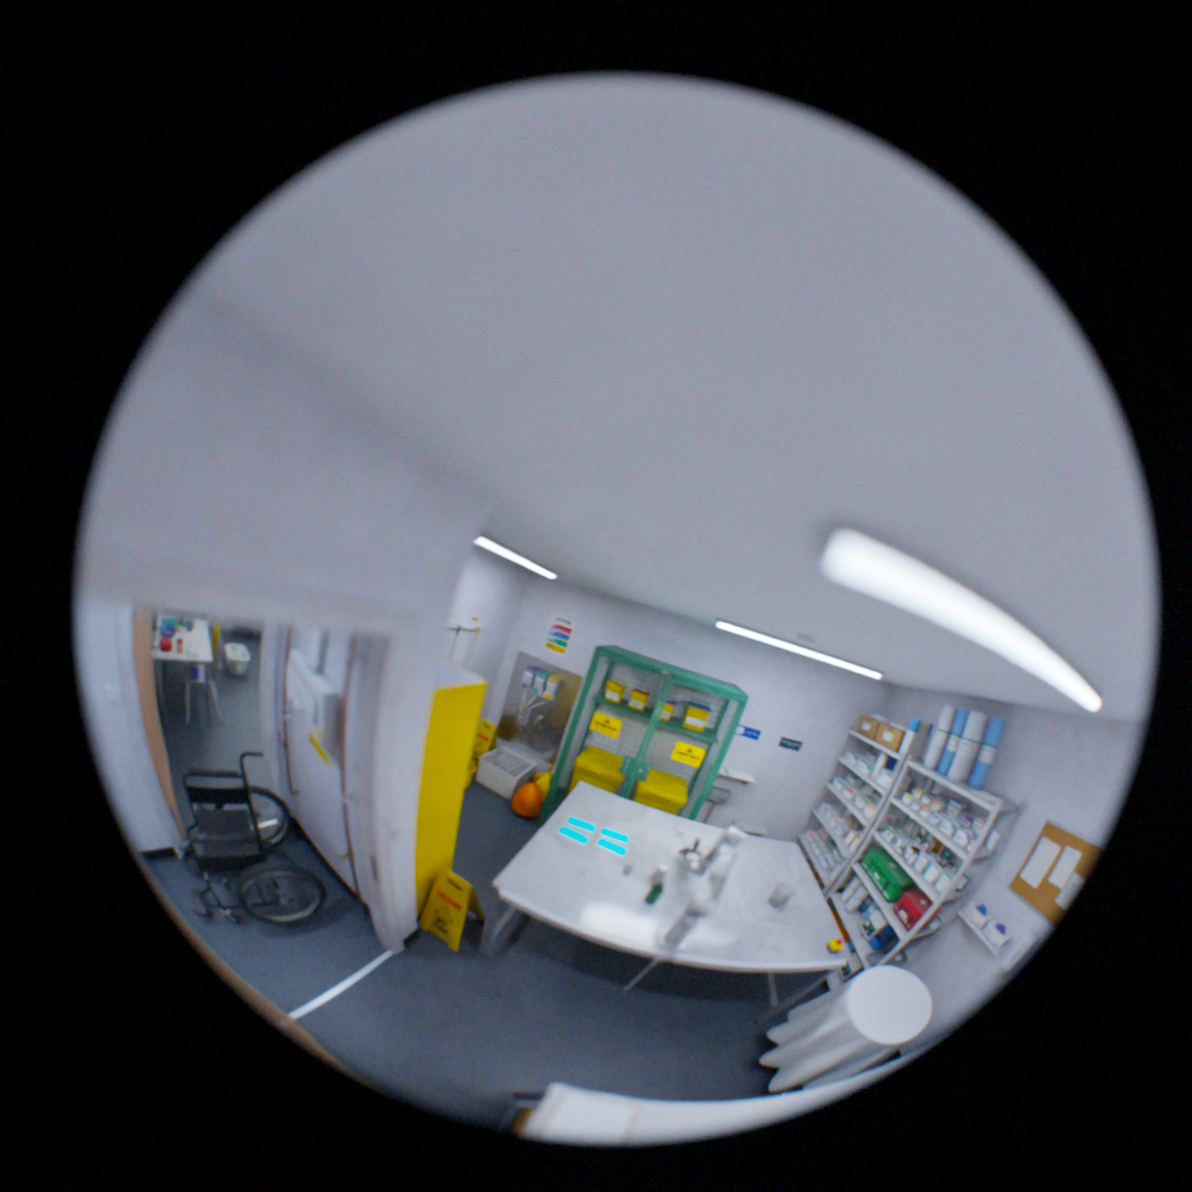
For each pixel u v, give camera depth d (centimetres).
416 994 44.2
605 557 135.5
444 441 54.1
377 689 71.4
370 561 59.9
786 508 42.5
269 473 28.7
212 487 17.7
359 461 47.7
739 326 16.3
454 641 256.2
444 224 7.9
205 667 100.8
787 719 285.7
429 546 77.5
